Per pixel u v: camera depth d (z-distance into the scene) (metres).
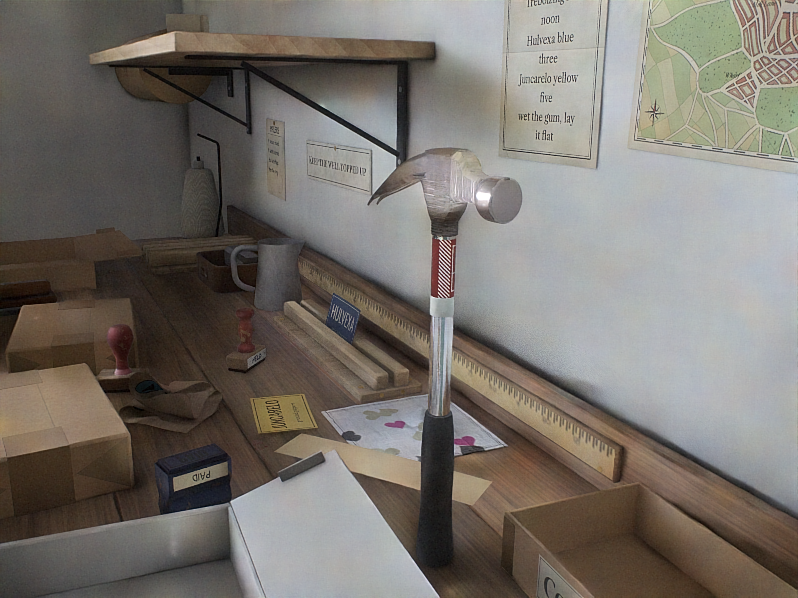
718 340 0.639
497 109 0.892
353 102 1.260
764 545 0.572
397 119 1.108
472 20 0.919
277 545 0.544
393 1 1.096
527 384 0.828
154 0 2.305
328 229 1.423
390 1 1.105
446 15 0.971
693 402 0.670
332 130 1.355
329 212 1.409
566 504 0.624
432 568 0.616
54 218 2.335
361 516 0.544
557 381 0.843
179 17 1.061
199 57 0.952
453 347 0.955
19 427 0.722
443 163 0.532
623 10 0.696
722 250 0.626
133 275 1.525
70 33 2.232
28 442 0.692
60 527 0.665
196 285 1.457
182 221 1.803
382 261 1.223
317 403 0.929
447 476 0.599
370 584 0.481
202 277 1.469
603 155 0.740
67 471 0.693
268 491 0.609
